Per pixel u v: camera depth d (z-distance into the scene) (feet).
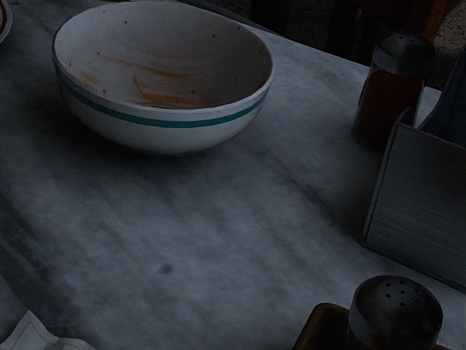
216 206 1.837
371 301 1.283
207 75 2.094
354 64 2.377
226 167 1.947
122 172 1.886
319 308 1.489
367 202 1.913
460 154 1.599
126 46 2.091
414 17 3.604
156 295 1.616
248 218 1.820
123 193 1.832
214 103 2.059
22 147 1.909
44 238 1.697
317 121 2.137
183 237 1.749
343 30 6.470
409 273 1.752
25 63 2.171
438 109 1.903
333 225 1.837
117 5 2.043
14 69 2.144
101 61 2.053
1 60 2.167
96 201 1.801
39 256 1.657
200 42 2.103
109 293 1.606
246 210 1.839
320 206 1.881
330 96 2.235
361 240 1.793
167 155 1.862
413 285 1.309
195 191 1.867
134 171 1.894
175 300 1.612
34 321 1.498
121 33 2.076
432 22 3.598
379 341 1.269
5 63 2.159
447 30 8.361
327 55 2.397
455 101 2.019
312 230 1.816
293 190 1.913
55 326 1.530
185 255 1.709
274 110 2.152
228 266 1.700
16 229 1.707
